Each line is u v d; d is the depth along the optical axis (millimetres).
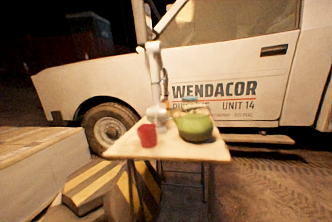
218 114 1539
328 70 1289
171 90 1544
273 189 1387
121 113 1739
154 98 755
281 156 1864
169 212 1202
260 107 1451
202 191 1379
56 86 1770
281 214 1171
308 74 1314
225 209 1207
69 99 1796
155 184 1210
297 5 1249
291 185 1431
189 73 1460
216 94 1479
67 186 1160
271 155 1888
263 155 1893
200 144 630
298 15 1246
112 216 853
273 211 1192
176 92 1541
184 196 1336
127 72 1571
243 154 1925
